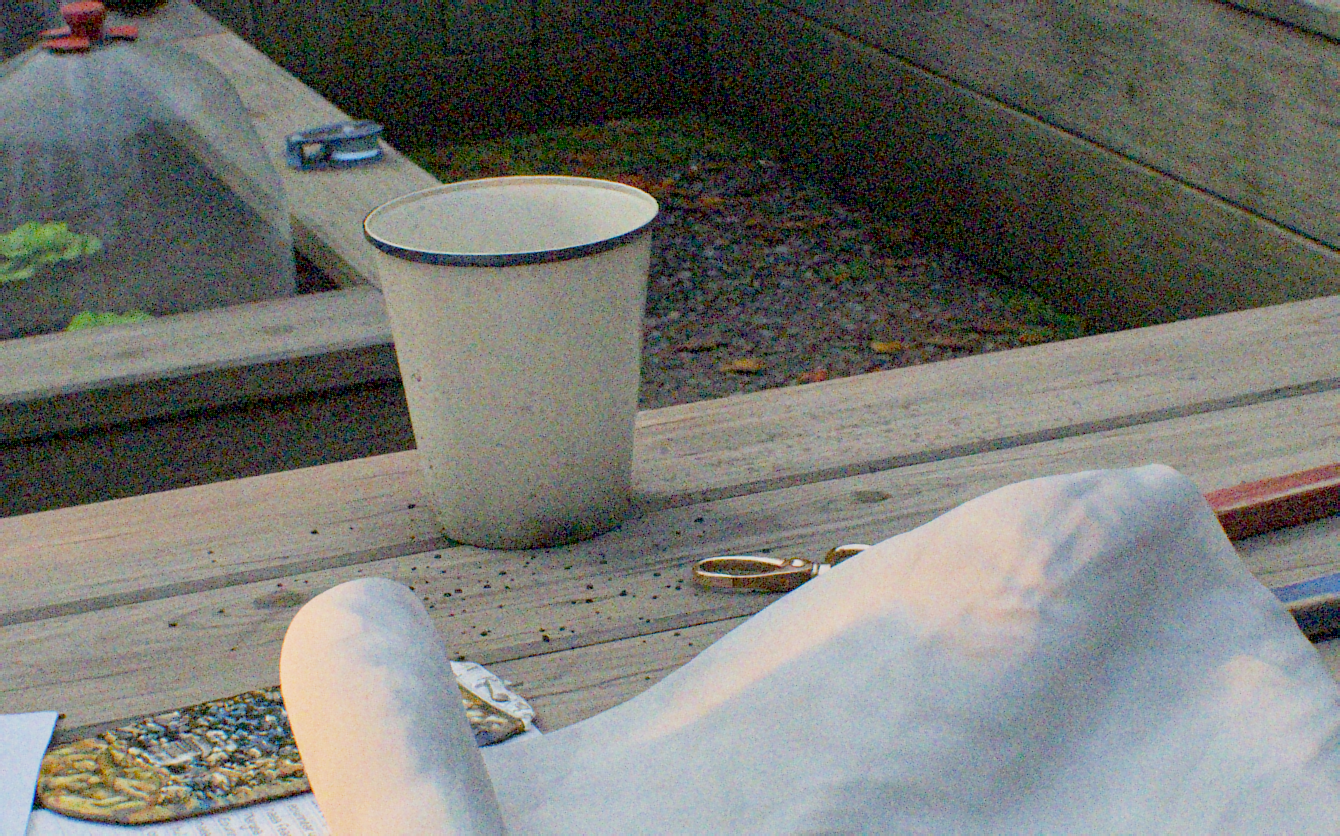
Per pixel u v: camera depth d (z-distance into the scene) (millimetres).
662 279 4313
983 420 1182
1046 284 4108
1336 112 3405
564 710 956
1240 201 3624
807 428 1183
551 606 1033
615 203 1108
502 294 1041
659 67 5130
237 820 894
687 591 1040
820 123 4705
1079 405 1192
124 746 937
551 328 1048
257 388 2391
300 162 2894
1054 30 3979
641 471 1148
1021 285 4177
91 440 2370
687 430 1188
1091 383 1215
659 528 1094
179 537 1109
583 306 1049
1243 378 1212
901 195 4480
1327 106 3419
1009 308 4088
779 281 4276
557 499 1075
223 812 899
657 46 5119
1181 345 1253
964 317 4082
